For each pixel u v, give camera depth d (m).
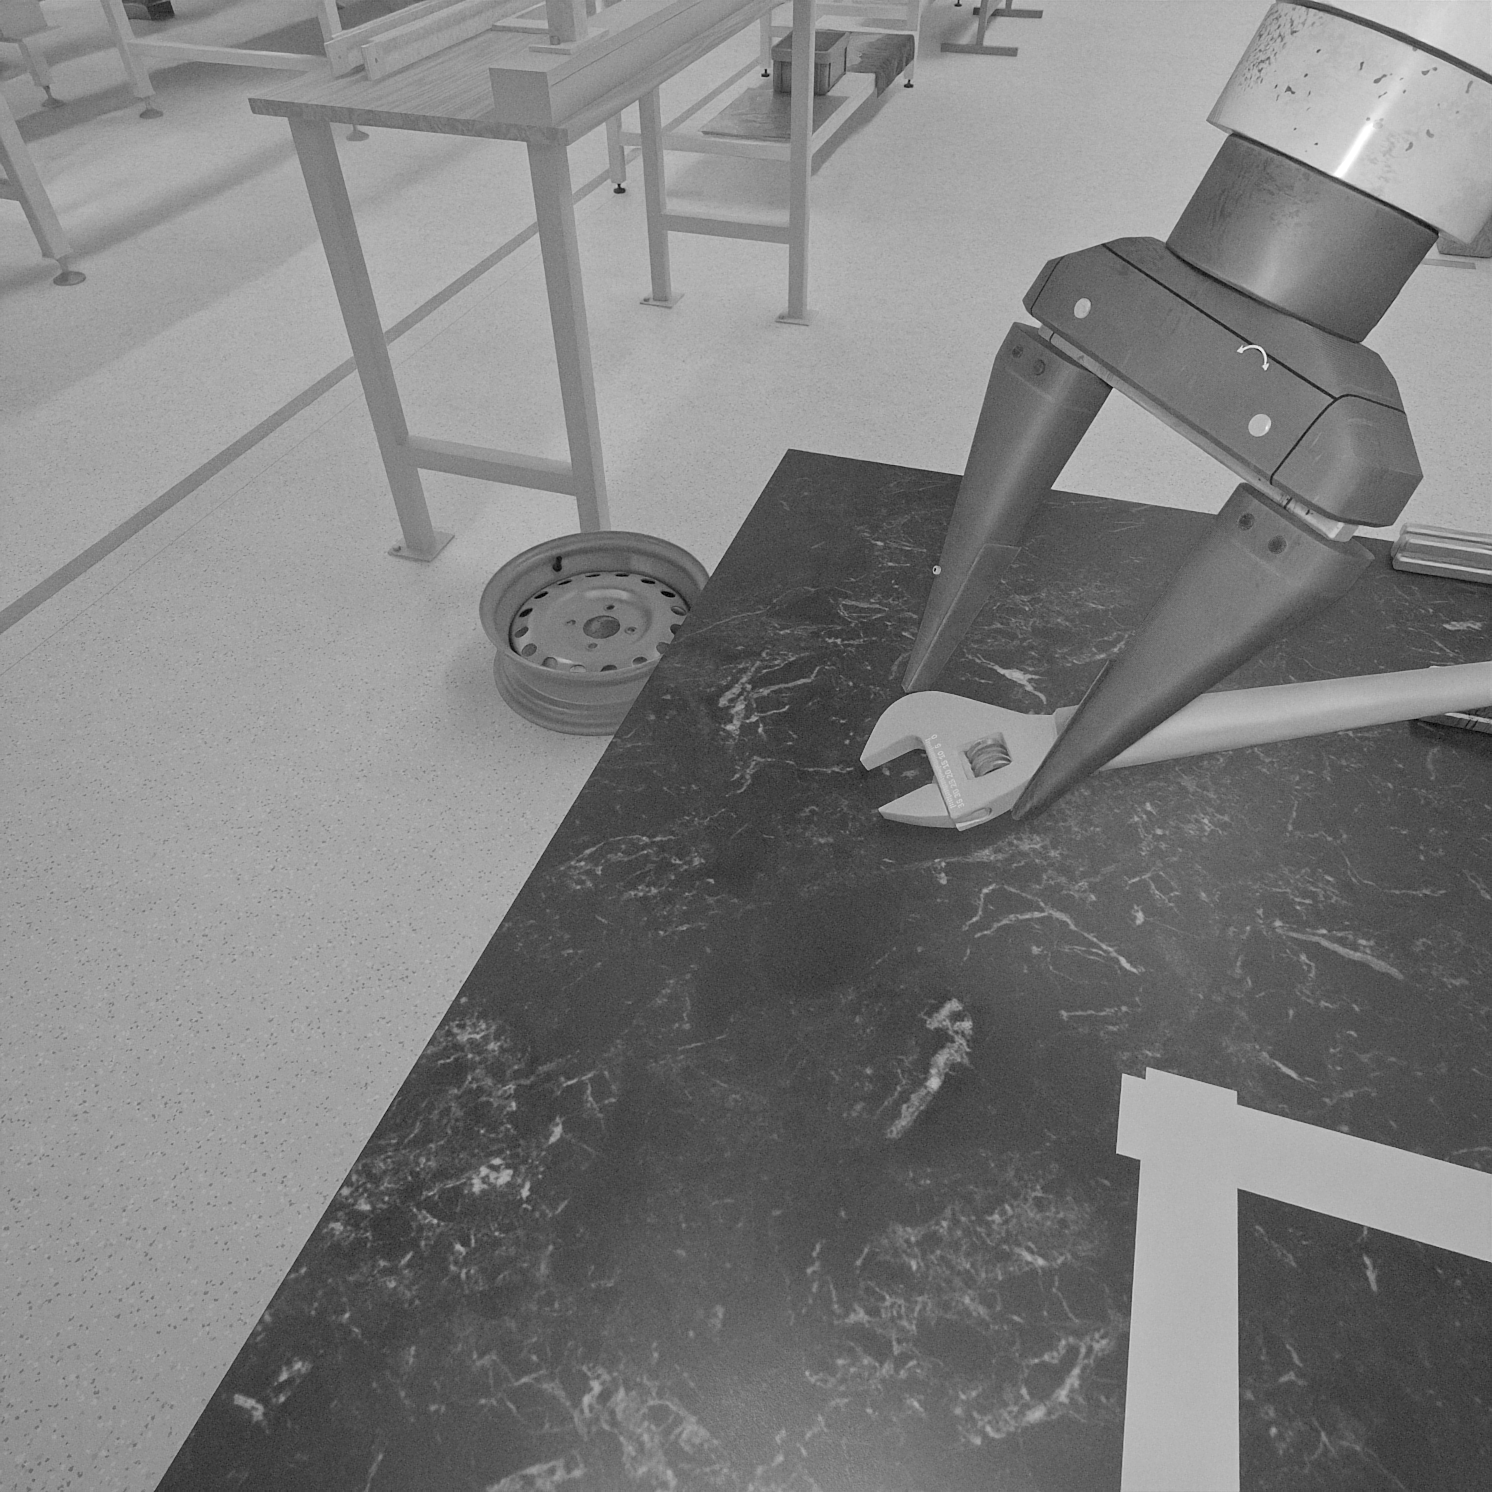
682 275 2.938
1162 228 3.153
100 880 1.444
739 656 0.558
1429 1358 0.321
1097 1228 0.349
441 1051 0.396
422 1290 0.337
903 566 0.614
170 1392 1.008
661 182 2.615
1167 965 0.420
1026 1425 0.309
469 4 1.707
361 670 1.752
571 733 1.636
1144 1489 0.298
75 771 1.592
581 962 0.423
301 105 1.454
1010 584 0.601
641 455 2.243
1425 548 0.592
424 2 1.721
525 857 1.465
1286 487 0.280
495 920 1.390
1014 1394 0.315
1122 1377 0.318
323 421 2.359
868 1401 0.314
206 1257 1.094
